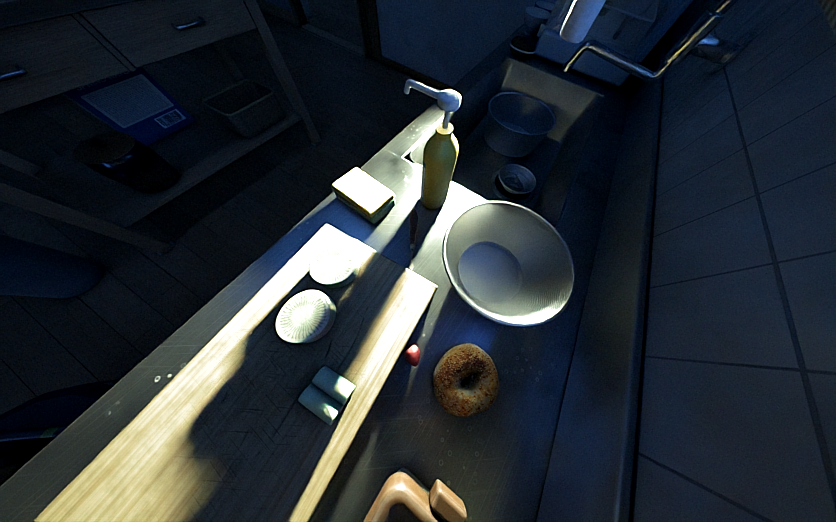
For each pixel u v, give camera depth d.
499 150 0.773
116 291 1.014
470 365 0.266
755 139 0.252
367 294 0.297
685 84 0.459
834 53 0.224
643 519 0.168
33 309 0.947
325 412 0.218
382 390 0.271
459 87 0.618
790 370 0.143
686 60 0.513
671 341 0.218
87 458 0.219
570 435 0.249
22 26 0.575
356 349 0.265
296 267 0.303
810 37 0.258
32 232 1.093
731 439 0.150
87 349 0.905
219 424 0.221
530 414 0.277
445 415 0.267
